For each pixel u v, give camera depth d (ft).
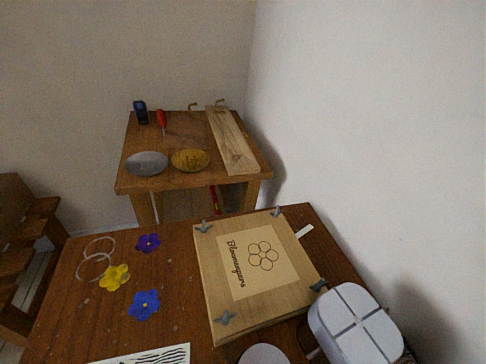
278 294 1.059
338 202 1.442
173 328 1.013
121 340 0.965
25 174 2.927
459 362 0.902
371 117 1.143
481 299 0.809
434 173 0.897
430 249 0.943
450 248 0.875
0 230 2.411
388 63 1.034
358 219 1.295
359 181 1.258
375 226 1.188
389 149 1.066
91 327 0.990
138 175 1.709
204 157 2.006
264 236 1.301
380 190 1.135
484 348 0.822
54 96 2.439
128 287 1.125
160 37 2.335
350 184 1.325
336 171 1.430
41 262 3.731
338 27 1.305
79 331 0.977
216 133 2.301
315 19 1.492
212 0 2.254
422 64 0.903
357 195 1.283
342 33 1.279
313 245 1.432
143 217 2.005
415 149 0.955
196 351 0.961
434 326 0.969
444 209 0.878
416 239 0.992
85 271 1.165
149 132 2.281
